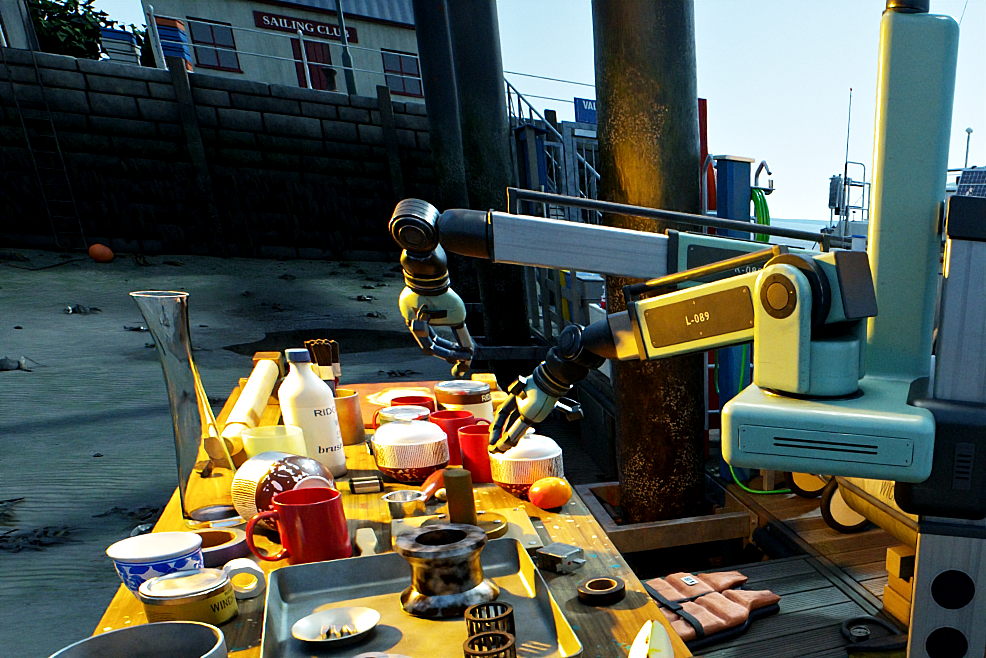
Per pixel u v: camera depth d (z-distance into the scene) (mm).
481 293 7714
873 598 3056
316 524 1131
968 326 1051
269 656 873
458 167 10110
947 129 1115
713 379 4522
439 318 1245
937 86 1091
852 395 1110
